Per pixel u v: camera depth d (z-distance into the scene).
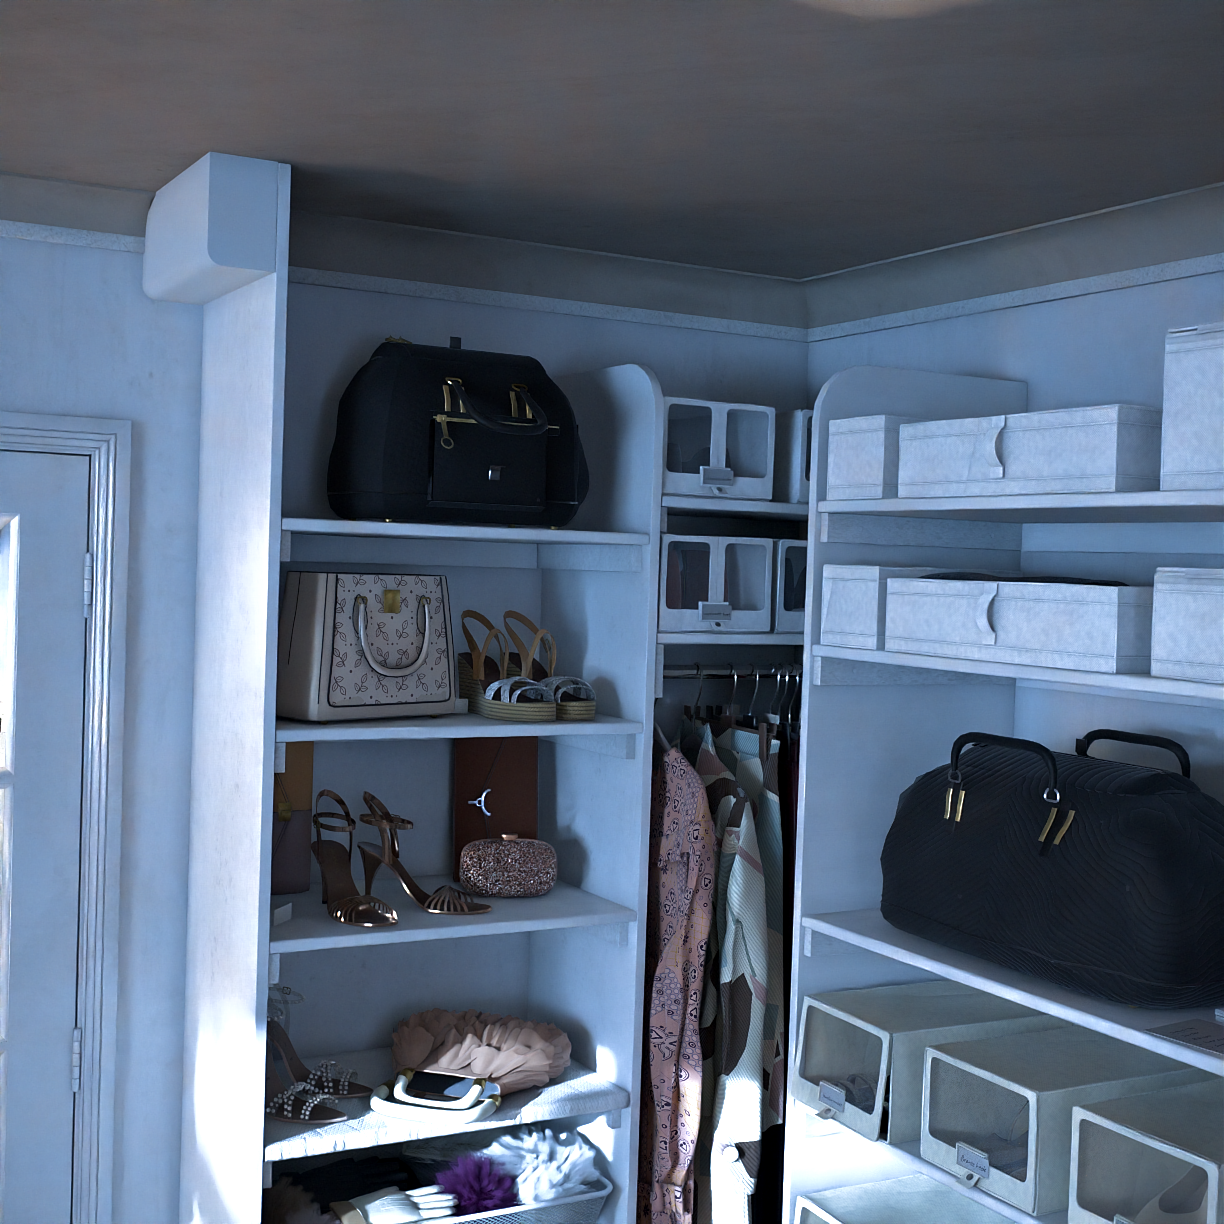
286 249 2.319
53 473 2.550
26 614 2.540
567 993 2.853
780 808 2.752
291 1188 2.574
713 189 2.387
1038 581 2.274
